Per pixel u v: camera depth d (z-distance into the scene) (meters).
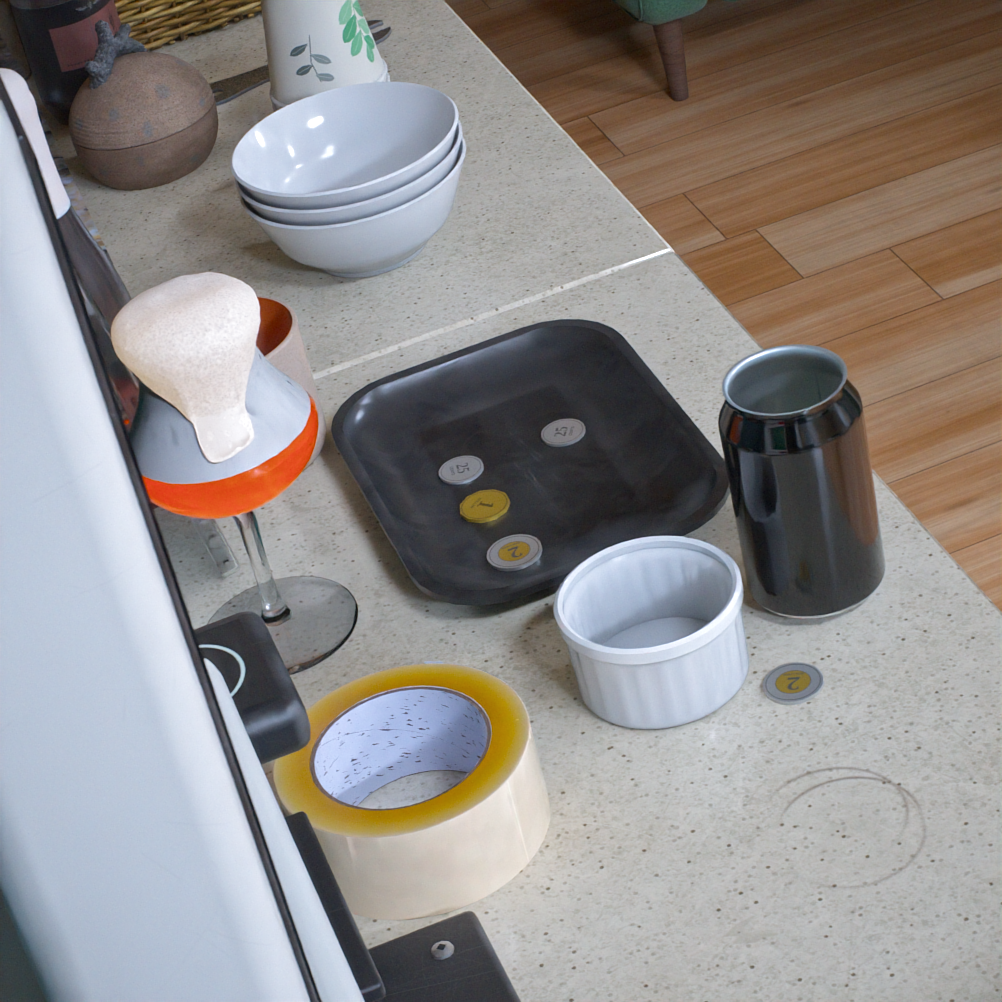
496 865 1.106
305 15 1.669
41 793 0.574
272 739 1.033
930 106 3.559
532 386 1.425
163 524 1.395
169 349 1.161
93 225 1.696
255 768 0.896
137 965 0.607
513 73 3.902
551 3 4.082
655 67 3.823
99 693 0.566
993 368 3.010
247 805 0.614
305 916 0.827
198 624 1.314
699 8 3.605
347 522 1.361
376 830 1.085
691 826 1.120
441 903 1.103
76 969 0.603
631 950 1.067
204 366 1.166
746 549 1.208
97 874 0.590
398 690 1.159
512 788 1.100
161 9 1.892
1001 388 2.974
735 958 1.051
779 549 1.189
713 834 1.113
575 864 1.116
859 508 1.184
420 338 1.501
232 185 1.707
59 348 0.525
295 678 1.262
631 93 3.769
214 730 0.595
